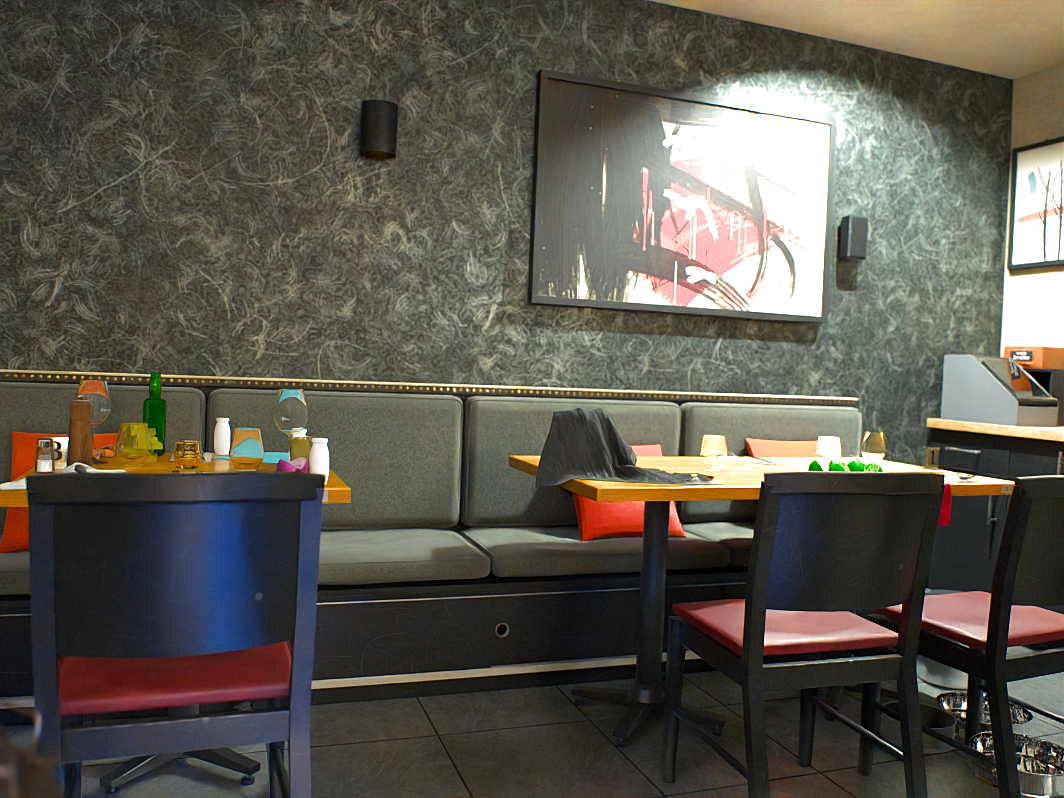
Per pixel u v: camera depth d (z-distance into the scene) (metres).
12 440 2.505
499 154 3.154
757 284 3.499
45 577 1.305
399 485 2.920
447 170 3.094
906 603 1.907
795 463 2.870
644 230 3.322
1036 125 3.820
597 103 3.234
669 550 2.849
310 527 1.443
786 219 3.529
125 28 2.726
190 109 2.804
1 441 2.520
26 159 2.654
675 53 3.366
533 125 3.191
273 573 1.419
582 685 2.812
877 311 3.743
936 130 3.805
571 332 3.281
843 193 3.655
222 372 2.880
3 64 2.618
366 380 3.038
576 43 3.230
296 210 2.931
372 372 3.044
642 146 3.302
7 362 2.666
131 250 2.768
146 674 1.492
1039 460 3.300
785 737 2.455
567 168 3.207
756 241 3.488
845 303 3.686
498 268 3.175
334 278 2.984
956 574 3.672
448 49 3.073
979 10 3.225
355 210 2.996
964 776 2.230
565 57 3.218
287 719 1.481
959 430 3.653
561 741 2.378
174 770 2.096
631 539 2.929
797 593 1.781
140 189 2.768
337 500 1.906
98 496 1.273
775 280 3.526
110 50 2.716
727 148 3.424
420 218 3.072
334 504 2.852
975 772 2.233
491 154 3.144
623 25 3.288
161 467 2.106
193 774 2.082
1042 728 2.558
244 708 2.329
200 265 2.840
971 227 3.897
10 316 2.662
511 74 3.154
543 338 3.245
